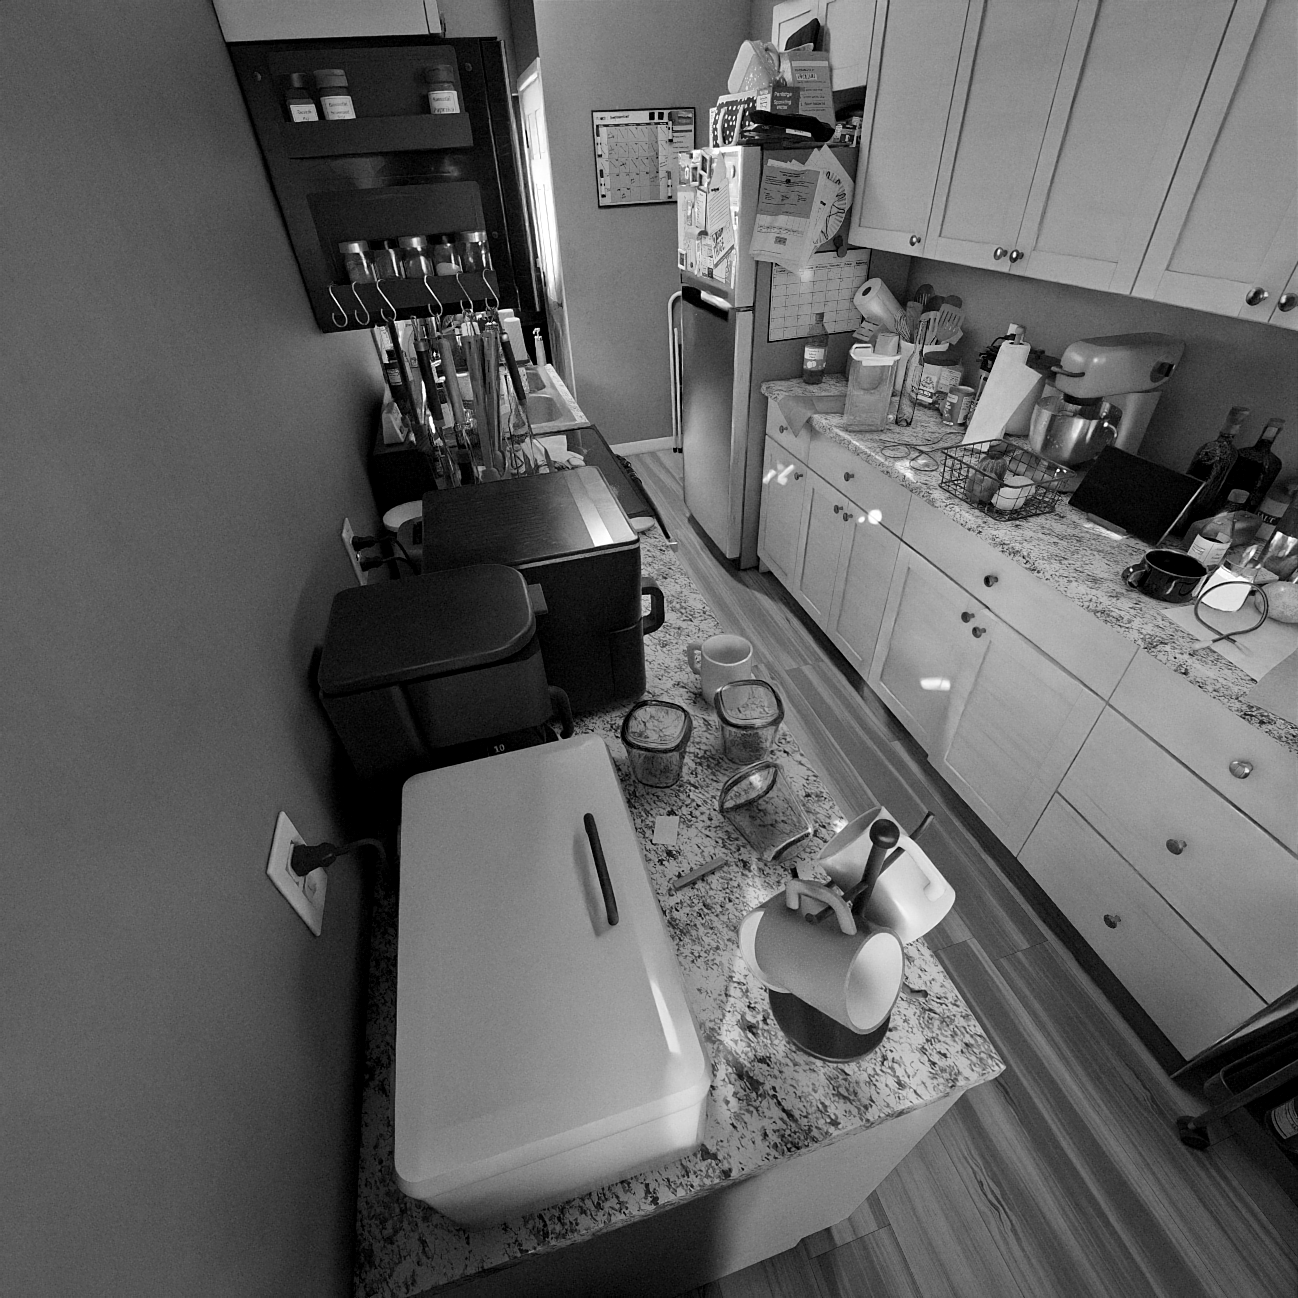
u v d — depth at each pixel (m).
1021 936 1.614
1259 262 1.109
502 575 0.770
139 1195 0.314
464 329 2.686
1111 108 1.294
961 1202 1.203
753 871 0.801
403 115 1.005
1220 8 1.065
